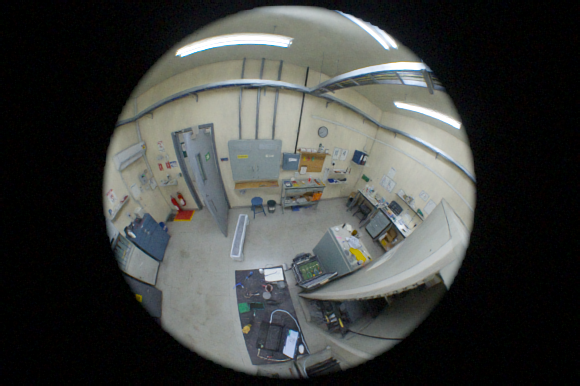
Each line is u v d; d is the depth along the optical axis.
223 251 1.665
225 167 1.919
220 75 0.822
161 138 0.968
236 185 2.145
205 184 1.284
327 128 1.950
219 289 1.067
